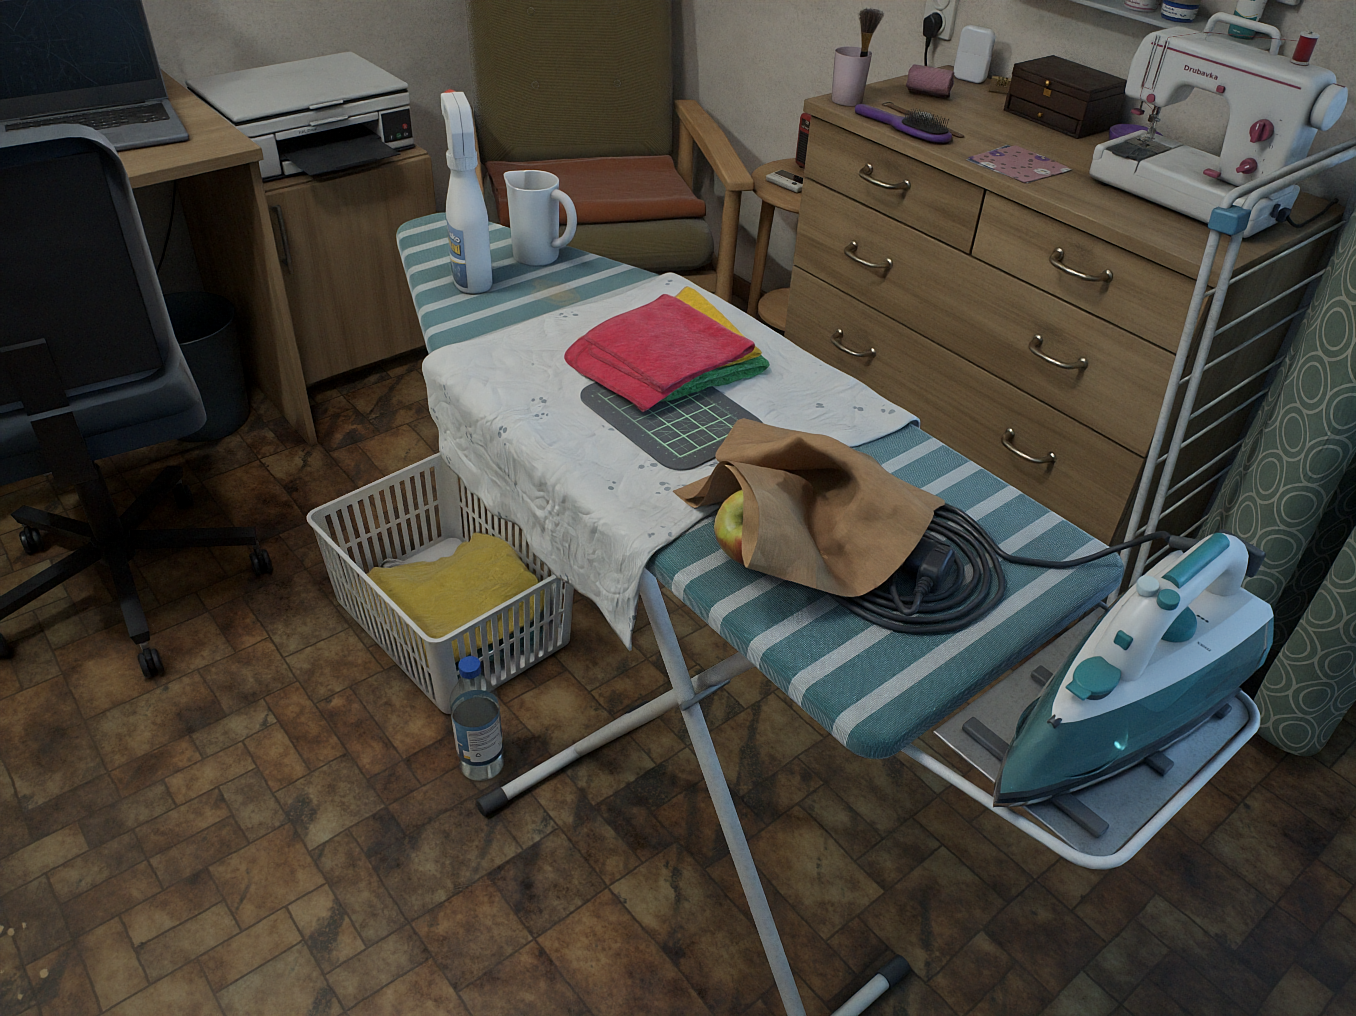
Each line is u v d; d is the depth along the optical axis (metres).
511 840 1.729
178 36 2.446
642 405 1.092
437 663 1.815
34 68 2.063
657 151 2.919
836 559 0.938
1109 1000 1.560
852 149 2.041
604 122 2.850
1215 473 2.133
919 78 2.087
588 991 1.540
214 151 2.026
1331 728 1.863
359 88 2.402
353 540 2.107
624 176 2.733
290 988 1.521
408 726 1.899
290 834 1.717
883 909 1.662
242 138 2.082
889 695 0.830
